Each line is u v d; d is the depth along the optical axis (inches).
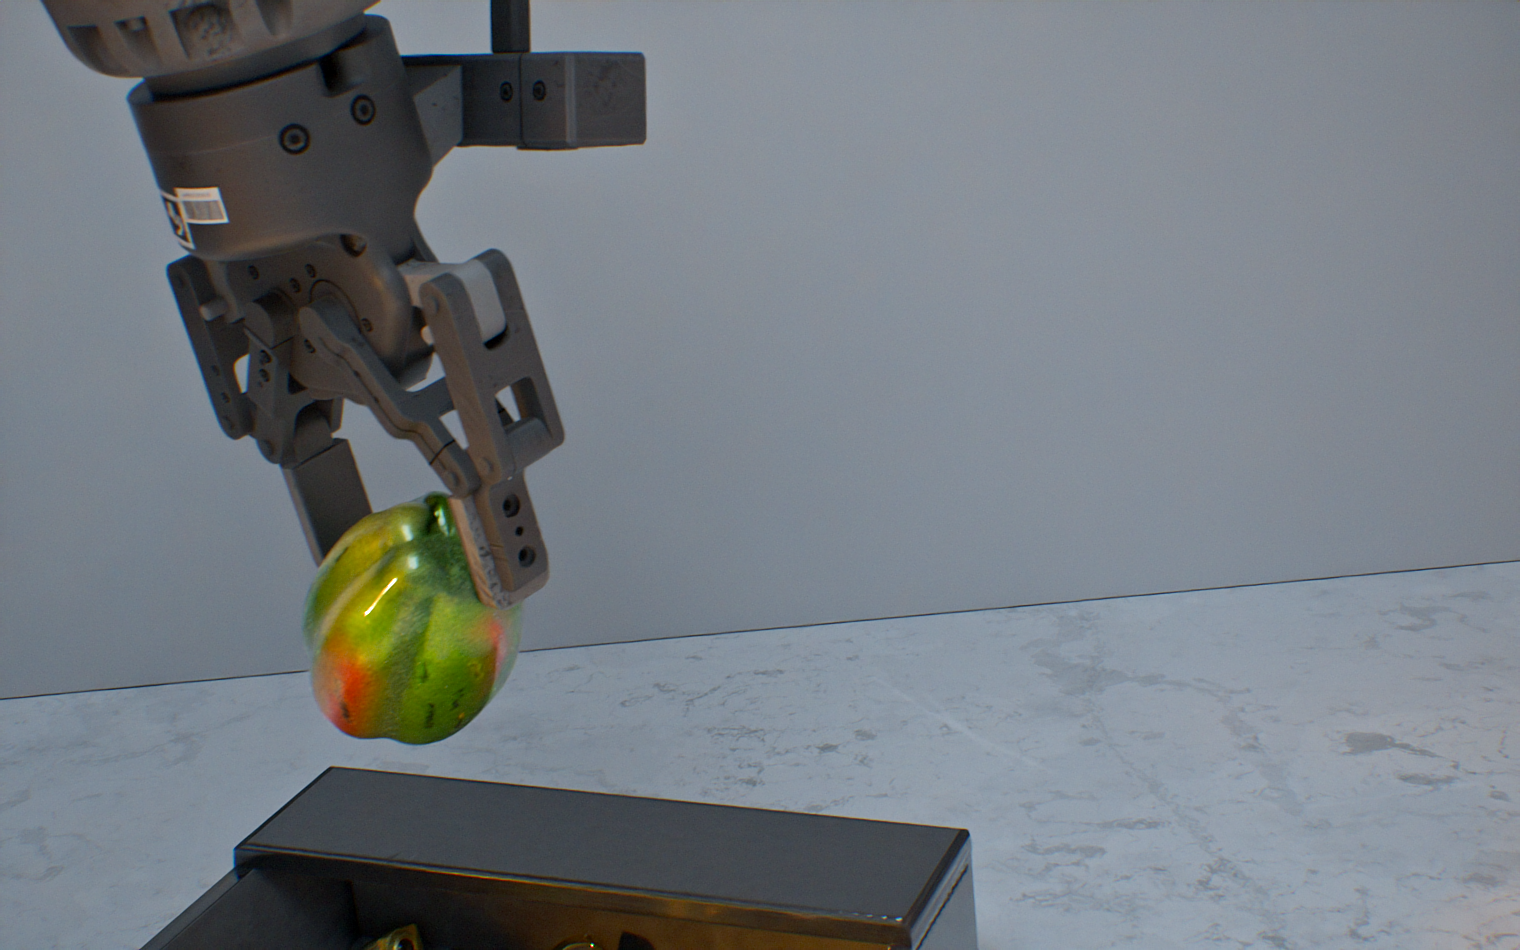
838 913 31.53
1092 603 48.48
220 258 25.99
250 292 27.80
